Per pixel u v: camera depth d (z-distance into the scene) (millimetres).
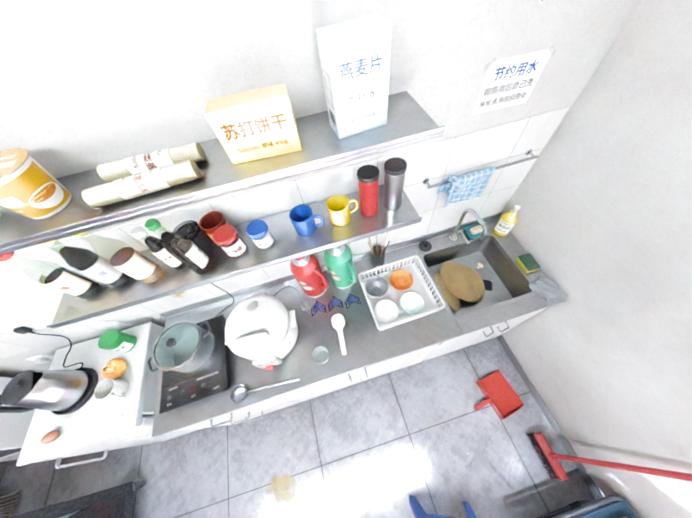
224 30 502
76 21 440
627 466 1027
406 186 1013
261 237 862
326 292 1291
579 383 1250
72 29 446
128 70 510
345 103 538
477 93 772
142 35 476
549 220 1150
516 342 1644
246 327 992
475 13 598
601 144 868
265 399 1056
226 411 1045
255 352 954
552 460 1380
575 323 1173
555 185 1073
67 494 1592
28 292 910
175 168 534
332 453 1575
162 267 848
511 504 1382
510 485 1423
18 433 1260
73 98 521
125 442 1252
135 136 609
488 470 1465
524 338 1555
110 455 1682
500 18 622
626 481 1152
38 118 532
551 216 1134
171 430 1028
